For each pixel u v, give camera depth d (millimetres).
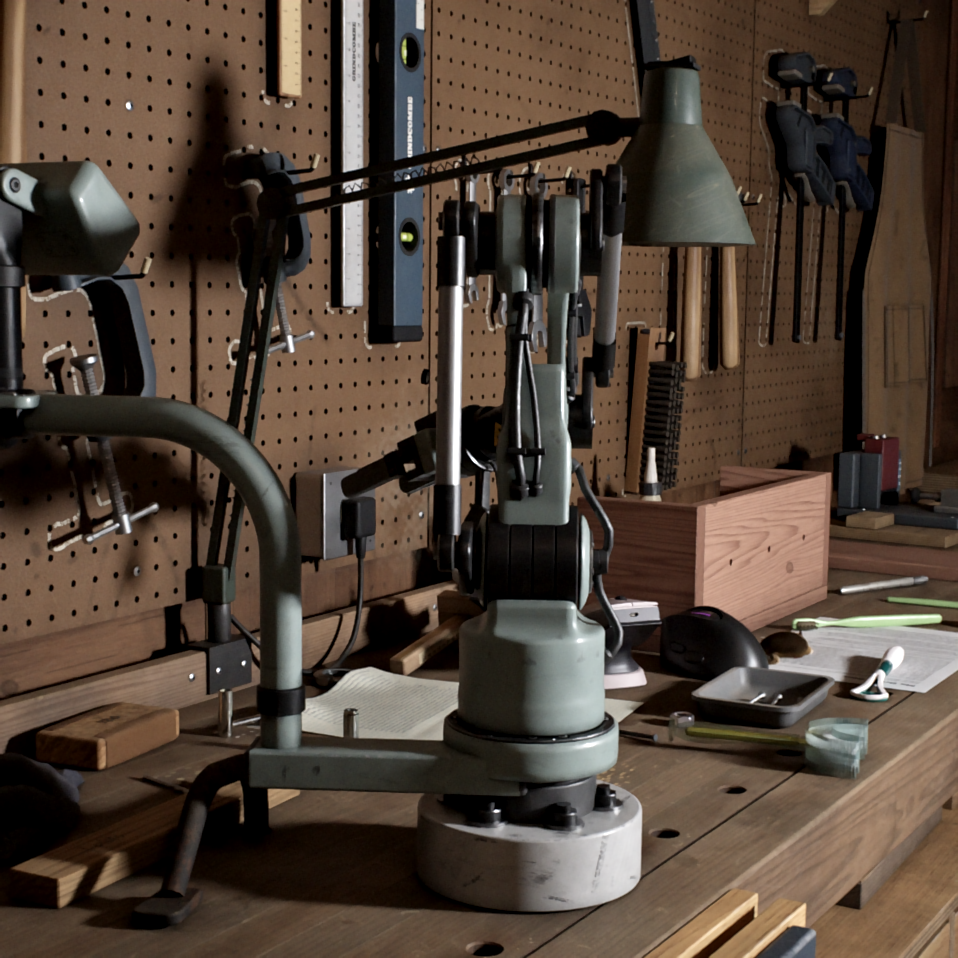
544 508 1004
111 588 1427
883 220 3018
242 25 1521
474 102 1874
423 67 1722
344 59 1632
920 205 3194
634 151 1305
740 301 2586
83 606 1400
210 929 957
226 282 1528
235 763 1073
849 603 1997
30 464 1337
